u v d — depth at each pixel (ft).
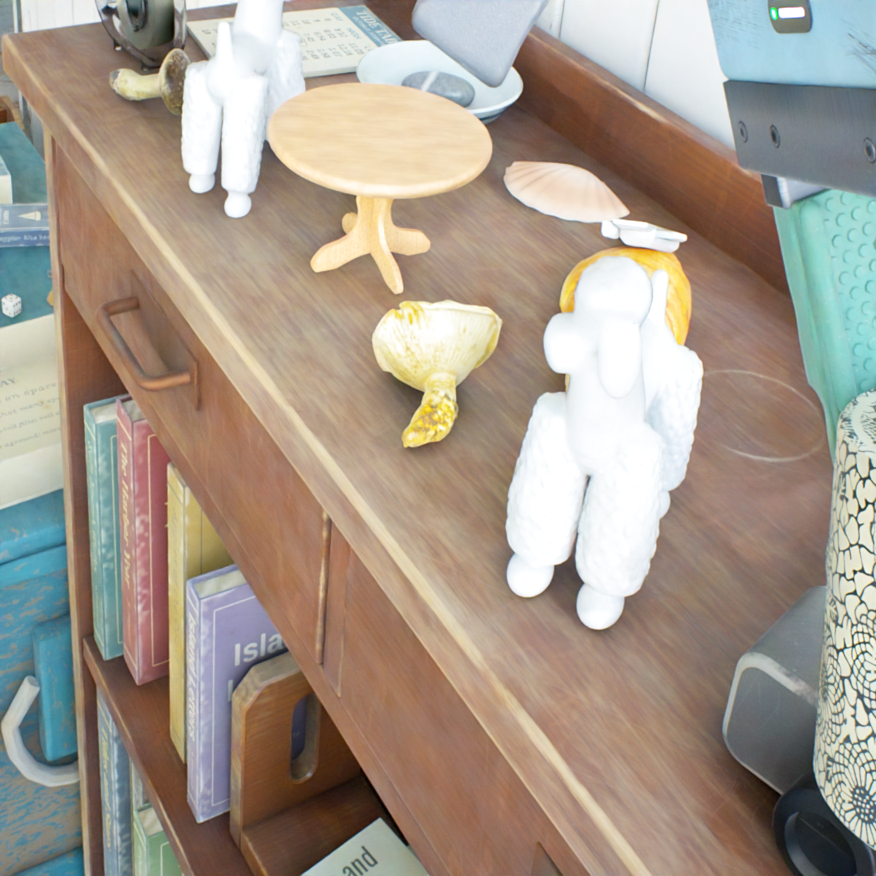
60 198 3.165
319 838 3.257
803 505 1.867
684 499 1.862
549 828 1.657
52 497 4.048
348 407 1.991
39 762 4.367
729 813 1.434
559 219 2.517
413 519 1.793
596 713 1.536
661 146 2.547
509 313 2.234
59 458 4.030
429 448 1.922
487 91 2.875
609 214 2.529
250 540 2.428
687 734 1.519
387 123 2.258
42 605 4.118
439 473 1.877
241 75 2.389
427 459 1.901
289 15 3.269
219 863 3.274
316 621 2.216
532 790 1.532
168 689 3.713
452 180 2.106
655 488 1.589
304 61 3.036
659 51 2.638
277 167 2.624
